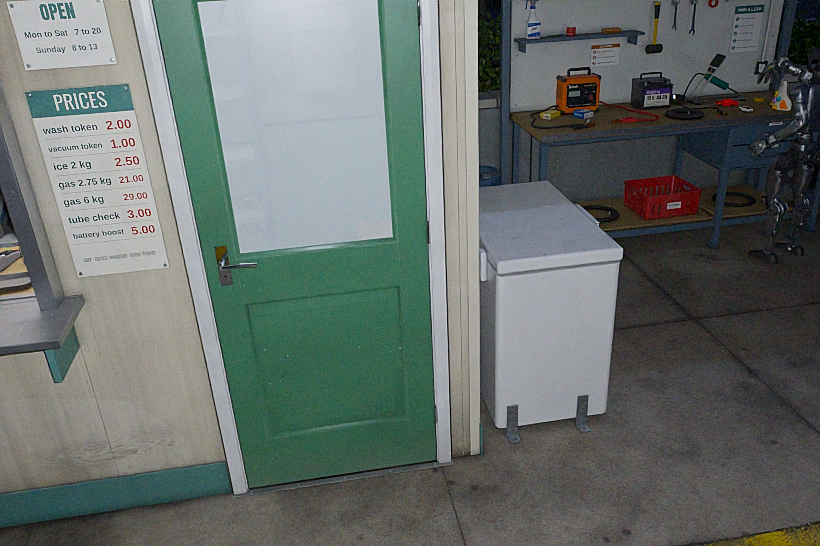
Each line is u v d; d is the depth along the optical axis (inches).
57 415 101.06
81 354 97.59
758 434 118.31
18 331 85.77
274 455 109.87
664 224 182.41
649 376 134.96
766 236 176.12
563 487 109.25
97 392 100.55
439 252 98.74
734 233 194.53
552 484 109.95
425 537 101.48
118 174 87.75
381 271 99.21
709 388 130.59
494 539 100.54
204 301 96.04
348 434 110.51
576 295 111.31
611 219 183.93
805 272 171.23
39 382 98.35
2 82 81.23
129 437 104.67
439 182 94.24
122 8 80.01
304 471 112.21
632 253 185.85
